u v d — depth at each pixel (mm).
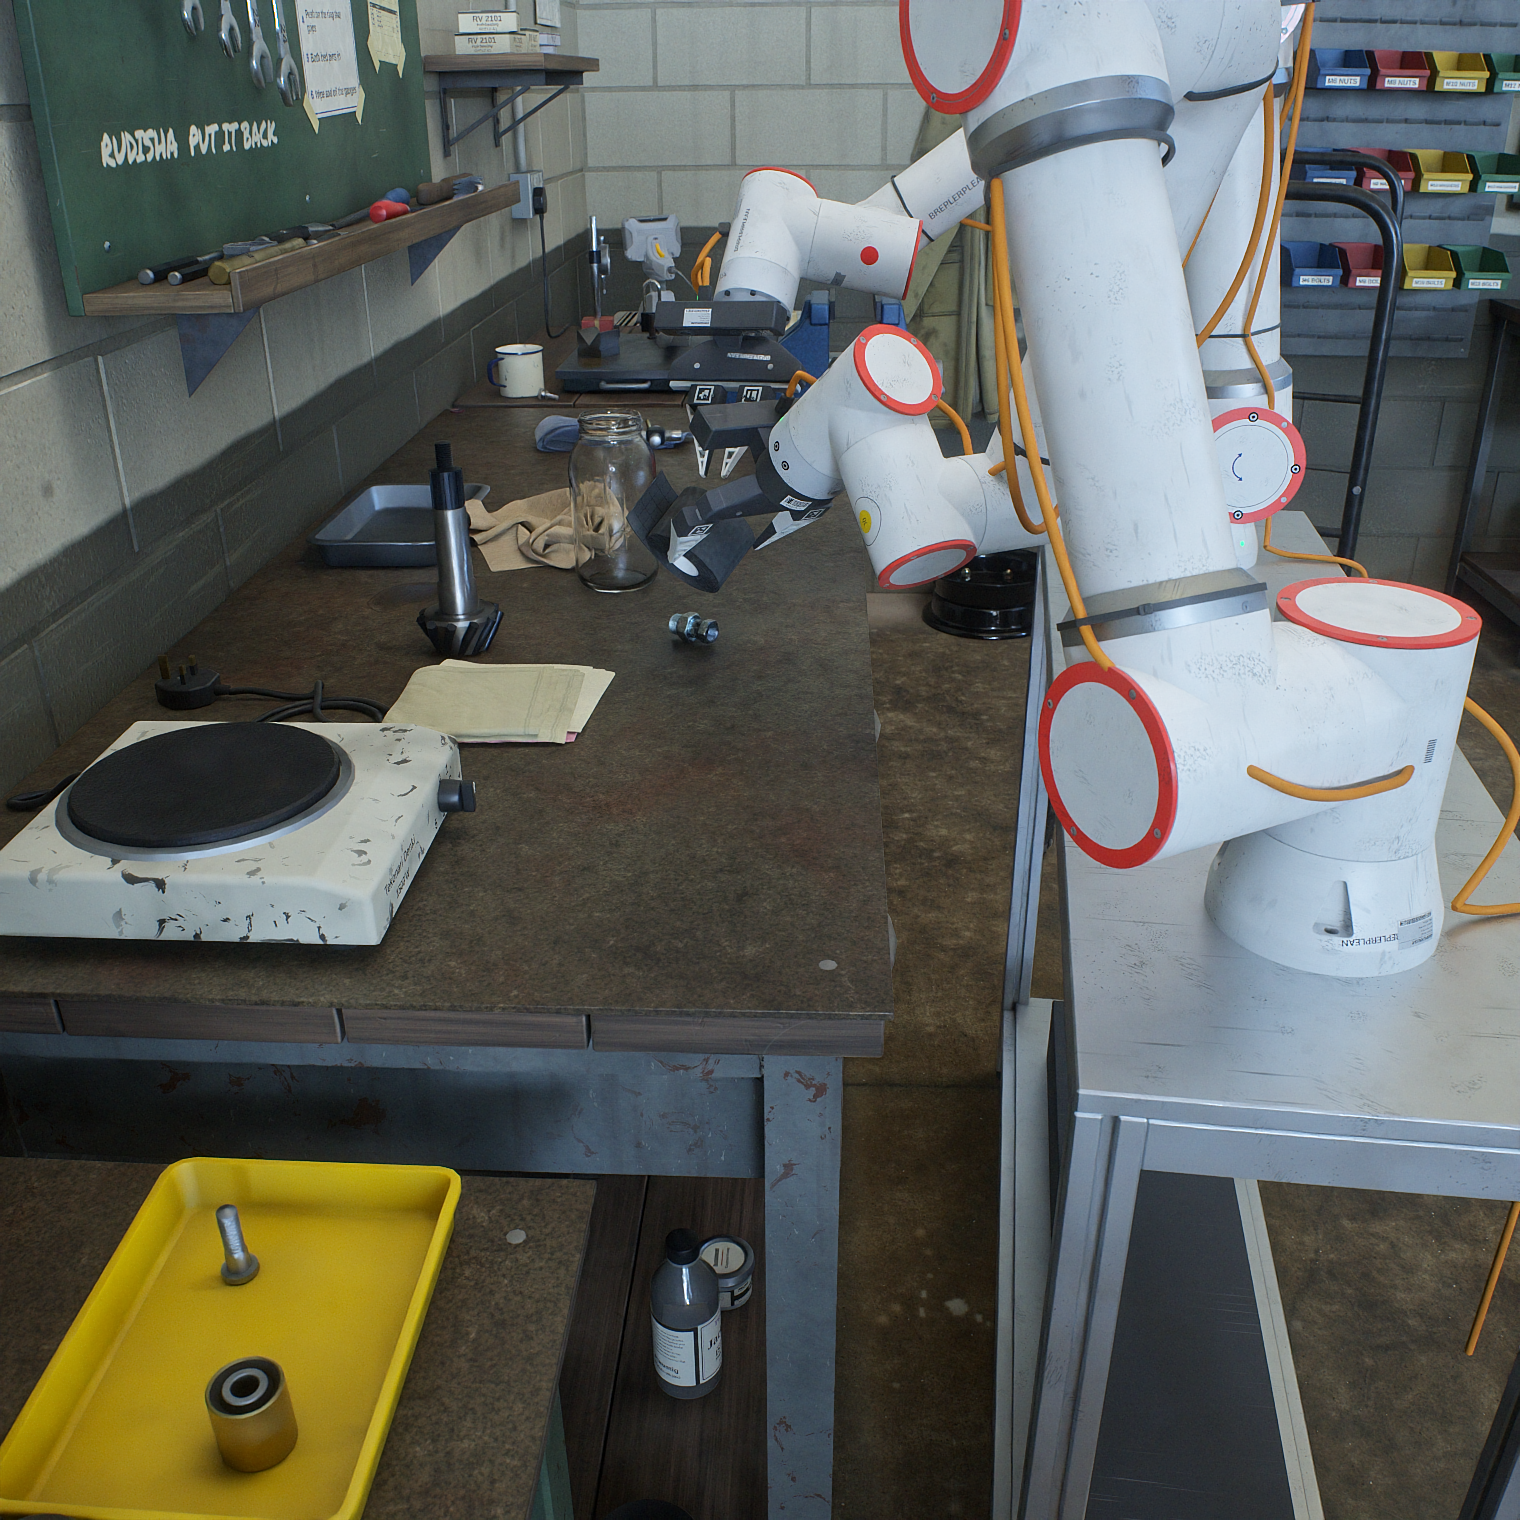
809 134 3702
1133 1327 1437
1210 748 735
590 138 3730
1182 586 745
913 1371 1694
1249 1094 758
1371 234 3728
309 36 1642
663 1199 1741
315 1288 777
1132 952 883
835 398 1086
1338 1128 747
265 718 1237
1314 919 852
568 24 3485
